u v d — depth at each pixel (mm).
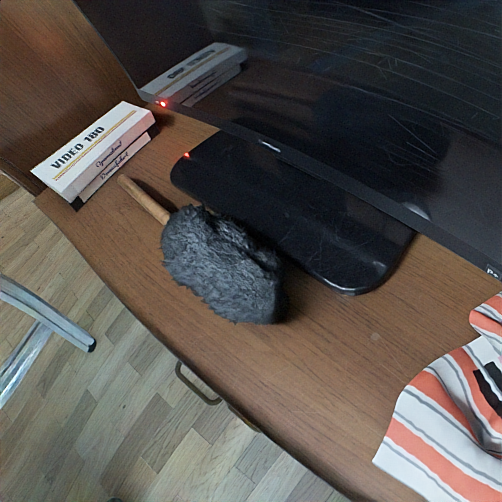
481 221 327
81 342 829
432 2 169
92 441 821
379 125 292
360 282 431
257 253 384
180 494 819
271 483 849
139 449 834
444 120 255
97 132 435
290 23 221
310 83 281
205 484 832
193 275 363
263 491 842
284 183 462
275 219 446
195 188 453
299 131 351
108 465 812
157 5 257
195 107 398
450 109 243
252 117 366
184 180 456
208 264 356
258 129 382
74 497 774
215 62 298
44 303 651
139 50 333
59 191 398
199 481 832
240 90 329
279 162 472
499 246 341
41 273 932
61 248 964
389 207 386
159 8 259
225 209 446
